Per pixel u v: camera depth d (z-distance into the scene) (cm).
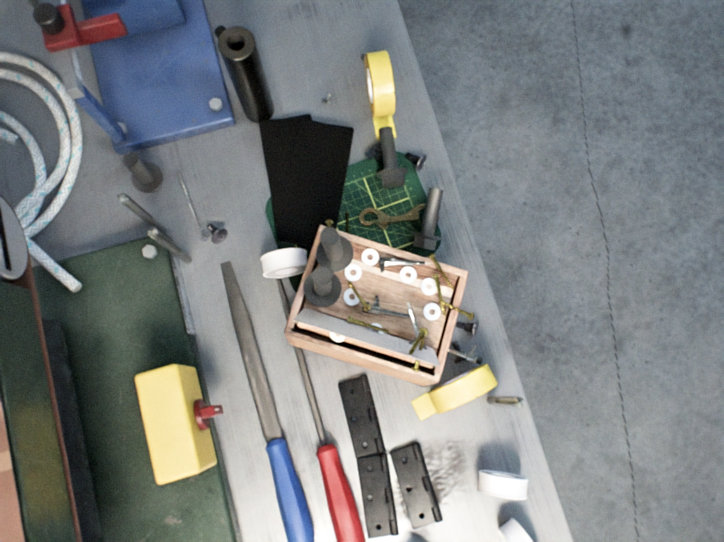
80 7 71.5
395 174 65.0
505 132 166.5
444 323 57.6
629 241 161.2
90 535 50.8
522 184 163.7
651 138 167.1
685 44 172.9
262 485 61.6
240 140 68.8
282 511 59.0
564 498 148.2
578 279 158.9
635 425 152.0
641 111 168.6
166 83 67.8
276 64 70.7
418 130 69.5
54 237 66.1
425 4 173.5
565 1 174.7
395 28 71.9
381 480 61.2
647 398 153.4
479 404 63.7
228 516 58.3
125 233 66.4
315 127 67.9
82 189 67.2
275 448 60.2
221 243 66.4
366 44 71.5
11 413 40.5
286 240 65.3
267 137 68.1
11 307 44.2
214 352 64.1
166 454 52.4
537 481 62.3
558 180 164.1
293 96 70.0
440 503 61.7
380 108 65.3
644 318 157.3
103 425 59.5
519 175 164.1
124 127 66.0
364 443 62.7
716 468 150.4
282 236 65.4
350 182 67.8
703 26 174.2
